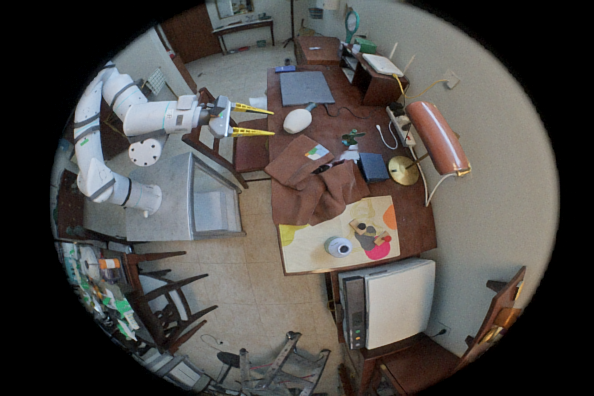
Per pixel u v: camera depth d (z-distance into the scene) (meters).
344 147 0.678
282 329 1.161
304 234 0.606
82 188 0.204
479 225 0.381
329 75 0.787
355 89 0.761
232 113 1.595
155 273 1.002
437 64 0.316
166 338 0.435
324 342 1.125
